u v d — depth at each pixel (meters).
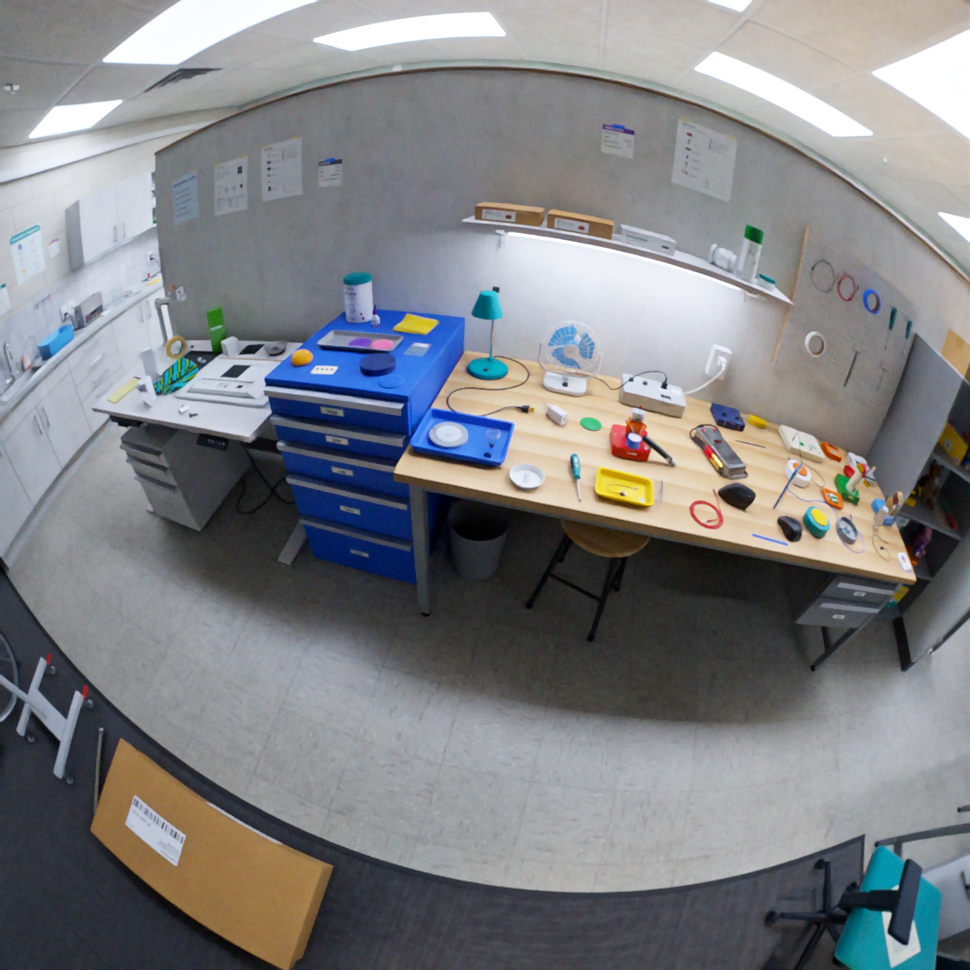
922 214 1.238
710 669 1.526
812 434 1.471
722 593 1.806
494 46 1.757
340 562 1.800
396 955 0.659
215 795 1.021
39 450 1.658
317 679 1.452
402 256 1.457
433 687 1.477
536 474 1.168
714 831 0.993
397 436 1.247
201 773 1.071
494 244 1.361
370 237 1.421
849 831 0.740
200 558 1.782
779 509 1.130
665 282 1.295
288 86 2.331
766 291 1.016
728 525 1.072
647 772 1.229
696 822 1.042
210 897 0.586
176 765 1.058
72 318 1.980
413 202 1.299
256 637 1.541
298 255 1.512
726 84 1.342
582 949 0.681
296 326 1.756
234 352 1.696
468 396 1.431
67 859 0.467
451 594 1.775
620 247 1.079
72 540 1.713
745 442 1.364
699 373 1.486
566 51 1.686
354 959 0.615
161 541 1.821
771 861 0.797
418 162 1.183
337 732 1.311
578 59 1.840
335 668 1.494
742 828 0.970
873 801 0.798
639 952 0.625
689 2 0.538
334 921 0.740
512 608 1.741
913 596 1.392
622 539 1.368
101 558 1.674
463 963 0.652
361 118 1.062
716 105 1.907
